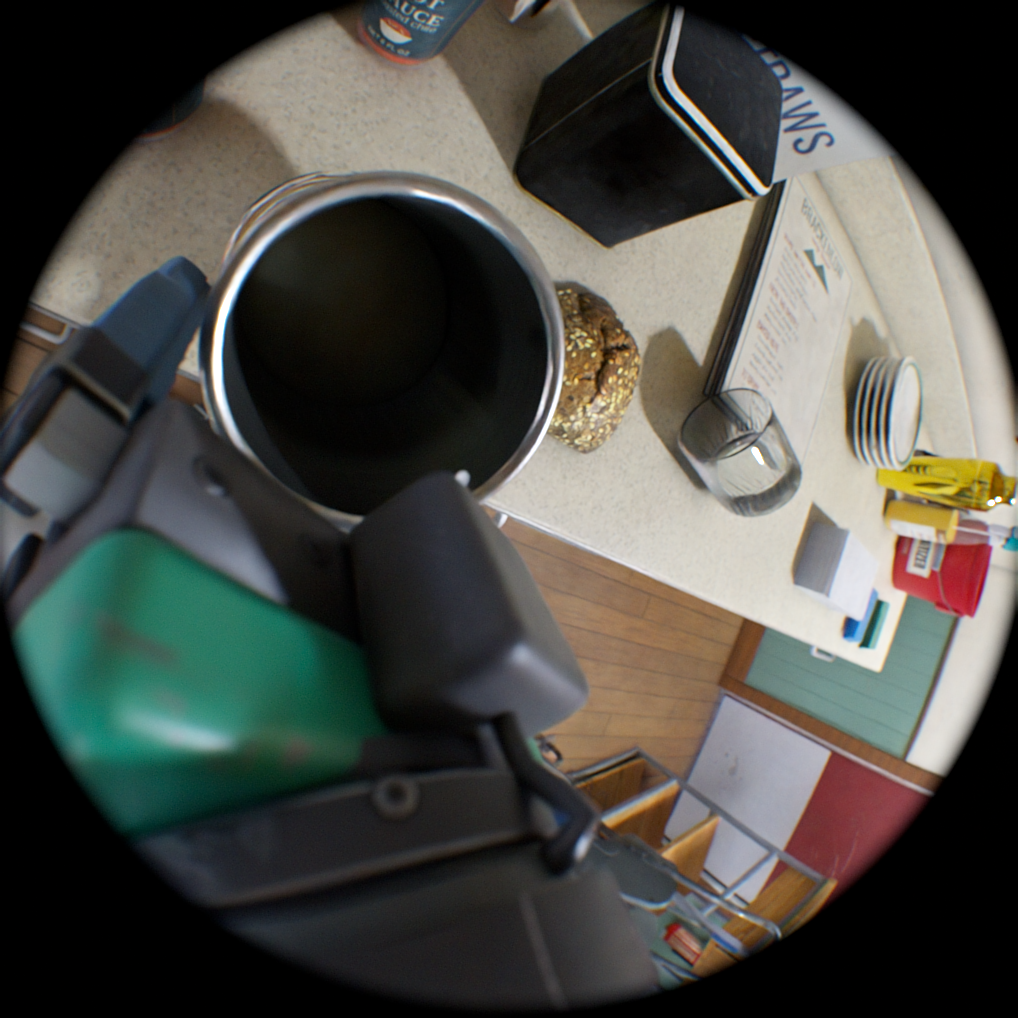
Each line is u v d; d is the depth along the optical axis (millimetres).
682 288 396
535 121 280
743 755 2152
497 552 52
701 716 2315
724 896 1231
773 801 1957
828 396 591
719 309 429
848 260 578
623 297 360
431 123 255
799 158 317
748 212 434
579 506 371
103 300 187
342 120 229
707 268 410
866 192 485
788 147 313
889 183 451
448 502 54
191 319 73
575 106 240
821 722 1897
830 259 507
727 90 203
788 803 1903
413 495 57
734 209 421
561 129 247
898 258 554
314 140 224
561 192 286
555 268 321
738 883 1281
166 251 198
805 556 619
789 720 2007
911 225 489
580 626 1688
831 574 583
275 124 211
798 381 498
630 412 385
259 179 214
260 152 211
